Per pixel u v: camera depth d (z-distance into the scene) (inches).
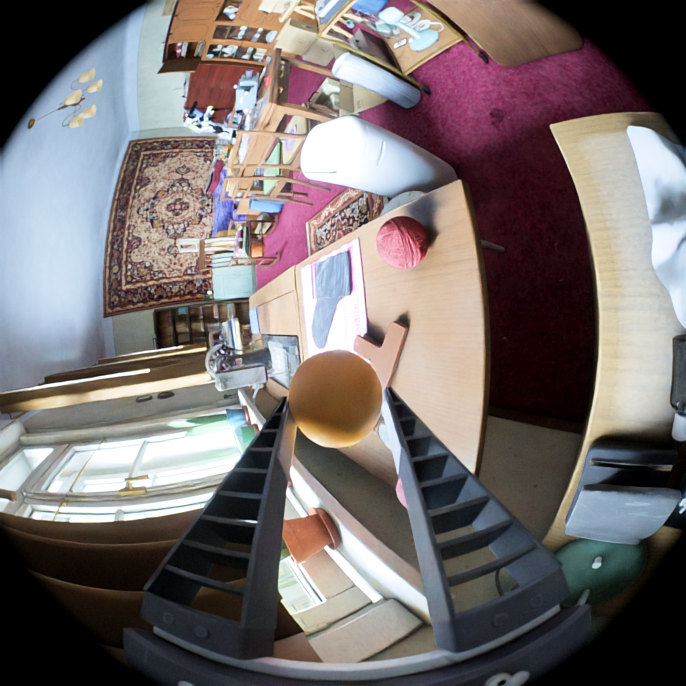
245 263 118.23
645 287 3.23
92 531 4.83
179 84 75.09
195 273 152.13
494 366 36.19
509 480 18.45
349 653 5.05
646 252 2.89
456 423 10.73
